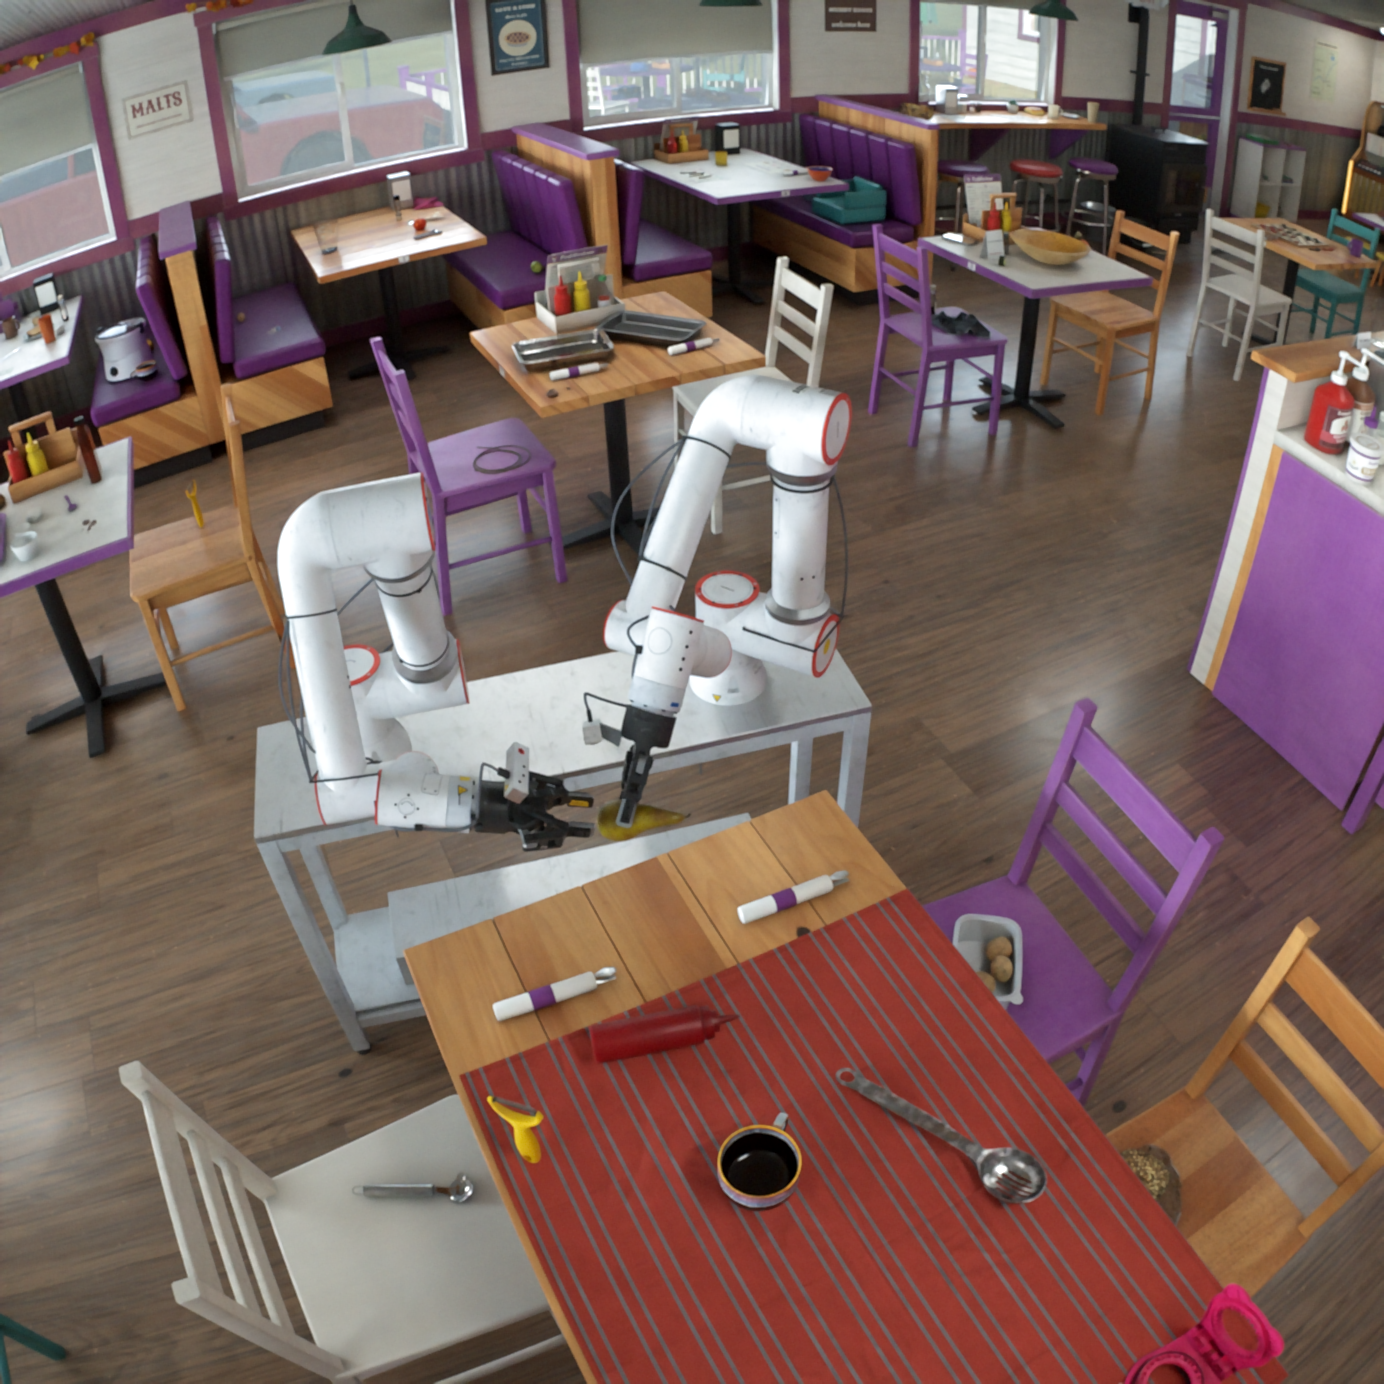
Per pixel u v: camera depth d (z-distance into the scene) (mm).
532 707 2039
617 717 2008
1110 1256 1163
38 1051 2253
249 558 3067
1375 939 2334
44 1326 1707
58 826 2850
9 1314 1713
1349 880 2492
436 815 1477
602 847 2414
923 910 1622
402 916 2277
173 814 2881
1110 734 2982
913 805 2813
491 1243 1511
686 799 2867
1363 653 2467
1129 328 4399
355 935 2364
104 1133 2094
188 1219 1165
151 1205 1966
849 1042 1451
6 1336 1671
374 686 1806
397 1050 2298
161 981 2434
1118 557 3688
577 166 4683
